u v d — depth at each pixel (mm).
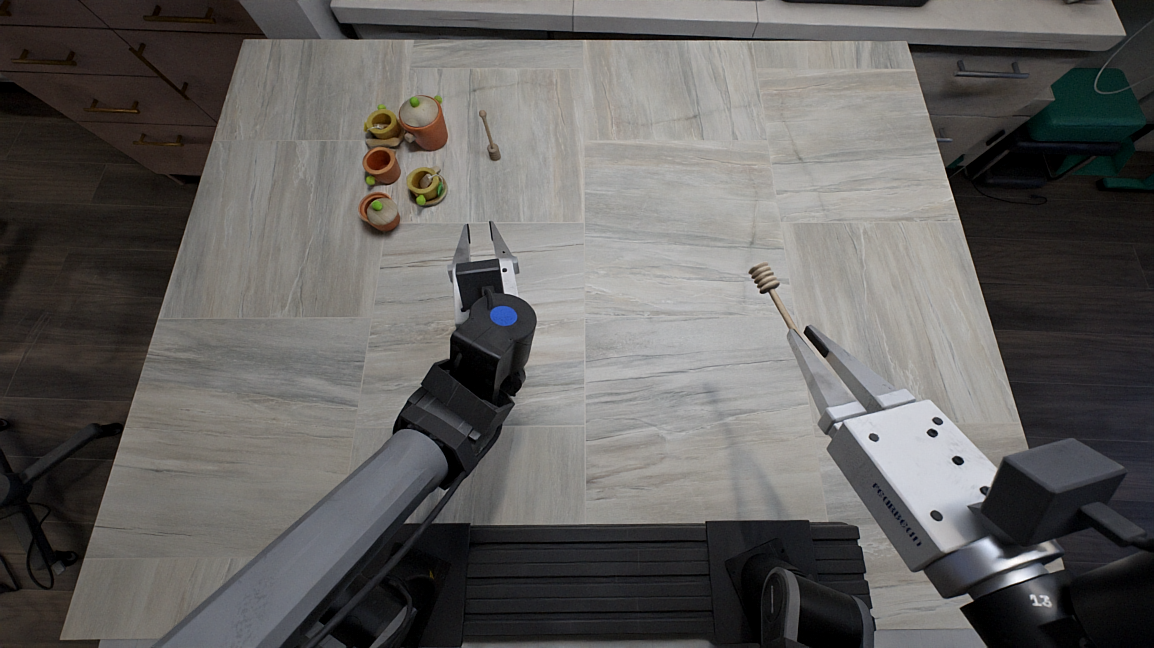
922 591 585
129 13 1062
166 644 204
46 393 1555
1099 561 1423
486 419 355
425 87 835
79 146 1872
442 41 870
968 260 734
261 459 628
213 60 1186
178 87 1284
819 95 838
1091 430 1549
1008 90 1088
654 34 957
